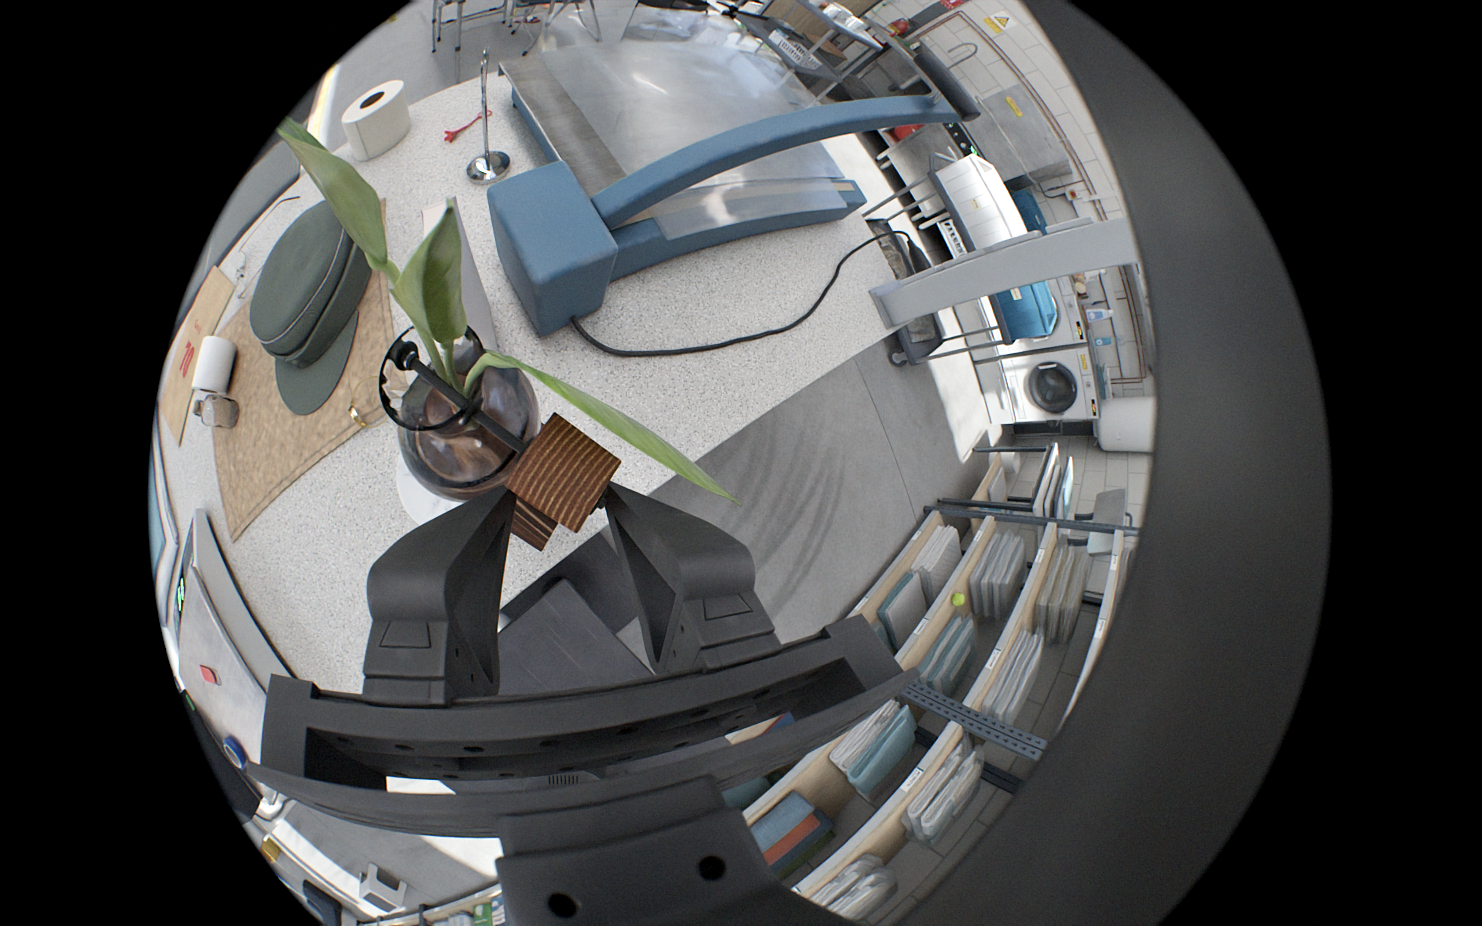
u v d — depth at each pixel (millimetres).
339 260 133
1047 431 2747
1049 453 1864
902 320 577
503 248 234
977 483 2609
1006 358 2265
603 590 1223
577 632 413
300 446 178
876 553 1953
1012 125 889
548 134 216
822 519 1724
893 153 1694
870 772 1040
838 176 421
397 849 583
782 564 1623
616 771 432
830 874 687
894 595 1805
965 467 2471
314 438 190
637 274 376
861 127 225
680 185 247
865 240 569
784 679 68
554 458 92
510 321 311
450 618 51
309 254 96
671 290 399
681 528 93
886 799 1241
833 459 1734
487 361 66
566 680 406
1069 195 1180
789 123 211
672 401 414
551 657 396
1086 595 1399
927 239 2199
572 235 221
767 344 473
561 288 247
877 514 1932
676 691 60
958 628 1439
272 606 145
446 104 160
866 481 1866
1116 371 1775
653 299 390
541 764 55
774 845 980
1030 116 734
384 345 231
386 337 231
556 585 399
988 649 1628
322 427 196
